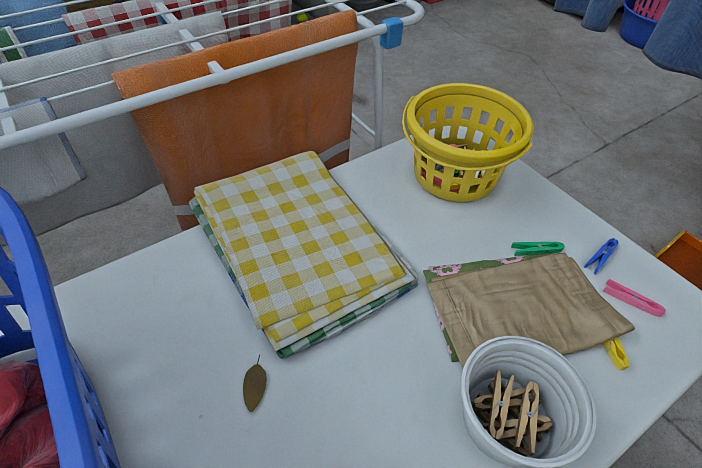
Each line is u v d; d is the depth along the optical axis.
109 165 0.779
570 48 2.600
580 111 2.181
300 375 0.523
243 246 0.614
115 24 0.718
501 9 2.934
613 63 2.494
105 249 1.572
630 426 0.491
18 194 0.618
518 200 0.720
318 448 0.471
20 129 0.566
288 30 0.697
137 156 0.811
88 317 0.568
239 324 0.565
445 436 0.481
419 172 0.716
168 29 0.707
